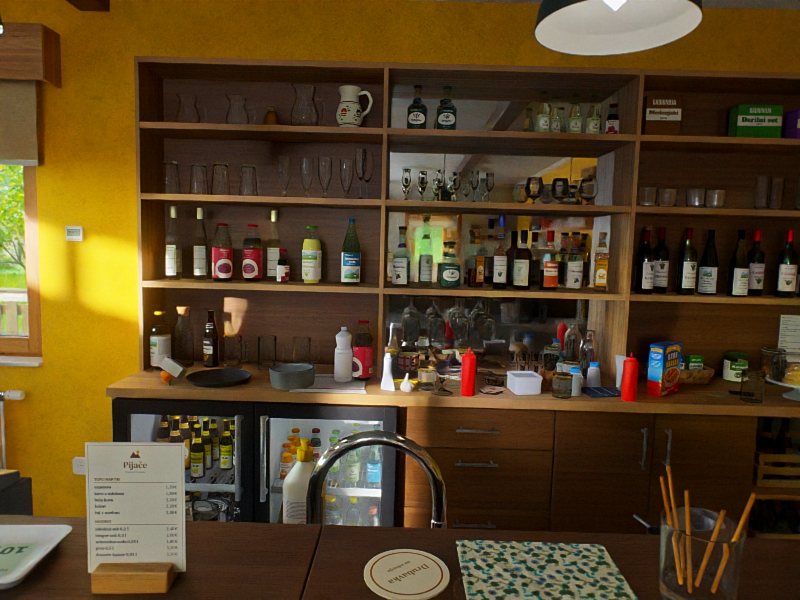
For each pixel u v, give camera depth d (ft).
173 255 8.031
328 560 2.195
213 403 7.108
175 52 8.427
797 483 7.611
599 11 2.823
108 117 8.528
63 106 8.518
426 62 8.408
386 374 7.316
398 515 7.344
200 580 2.044
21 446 9.036
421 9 8.336
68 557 2.167
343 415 7.108
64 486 9.094
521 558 2.242
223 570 2.110
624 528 7.333
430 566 2.159
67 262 8.745
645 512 7.309
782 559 2.293
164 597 1.942
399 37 8.377
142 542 2.010
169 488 1.997
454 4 8.325
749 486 7.263
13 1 8.378
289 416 7.116
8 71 8.045
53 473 9.075
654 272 8.261
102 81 8.477
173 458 1.987
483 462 7.265
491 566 2.178
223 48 8.415
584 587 2.060
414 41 8.380
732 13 8.301
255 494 7.218
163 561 2.022
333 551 2.260
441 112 7.936
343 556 2.226
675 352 7.545
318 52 8.408
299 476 3.440
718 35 8.333
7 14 8.397
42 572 2.066
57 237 8.709
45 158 8.595
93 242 8.711
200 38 8.404
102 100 8.504
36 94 8.505
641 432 7.207
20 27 7.985
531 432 7.221
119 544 2.006
